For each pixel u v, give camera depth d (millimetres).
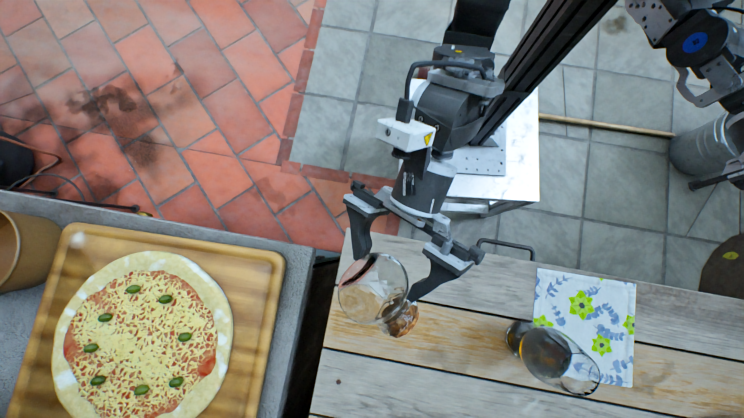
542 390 501
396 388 498
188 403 453
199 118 1470
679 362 502
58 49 1526
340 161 1436
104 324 469
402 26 1540
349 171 1428
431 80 269
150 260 484
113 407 454
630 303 516
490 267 526
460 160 934
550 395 495
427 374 501
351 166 1432
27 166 1382
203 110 1476
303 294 514
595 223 1389
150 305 474
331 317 514
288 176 1425
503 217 1394
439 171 273
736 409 492
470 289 521
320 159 1437
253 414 464
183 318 472
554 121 1462
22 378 472
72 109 1478
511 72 589
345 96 1484
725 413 491
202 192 1418
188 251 502
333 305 517
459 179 935
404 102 225
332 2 1561
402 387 498
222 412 464
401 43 1526
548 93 1484
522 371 501
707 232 1381
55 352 465
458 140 273
